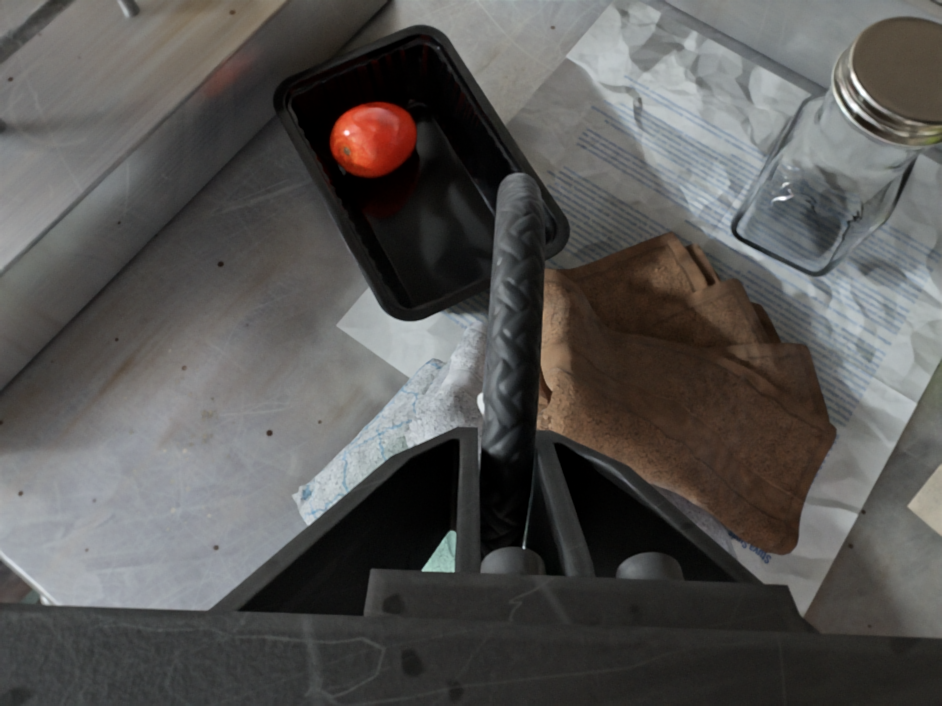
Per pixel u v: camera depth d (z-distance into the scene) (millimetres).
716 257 502
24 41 409
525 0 579
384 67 512
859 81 363
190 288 490
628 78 553
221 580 427
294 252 500
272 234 505
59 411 461
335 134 483
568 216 512
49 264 434
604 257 473
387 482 86
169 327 481
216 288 491
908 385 472
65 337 477
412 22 570
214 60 449
